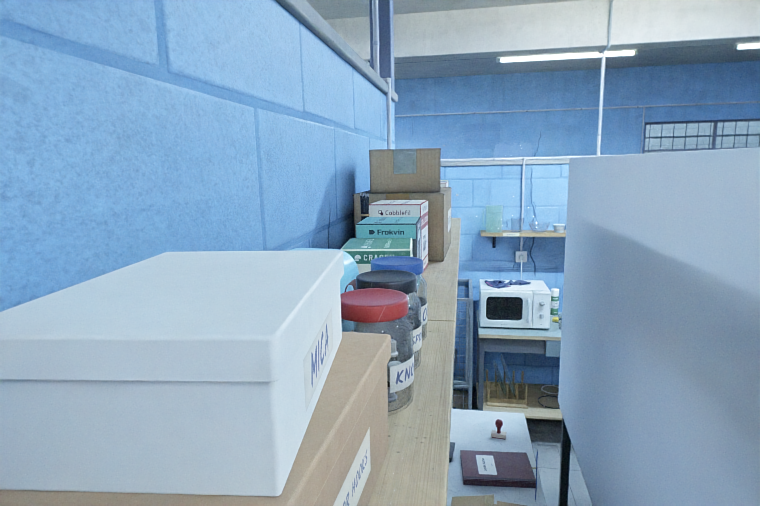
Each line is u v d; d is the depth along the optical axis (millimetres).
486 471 1556
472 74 5848
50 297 223
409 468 337
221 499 178
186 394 173
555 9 3267
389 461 345
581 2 3234
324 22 897
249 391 171
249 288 231
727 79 5468
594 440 1373
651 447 937
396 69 5437
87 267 354
